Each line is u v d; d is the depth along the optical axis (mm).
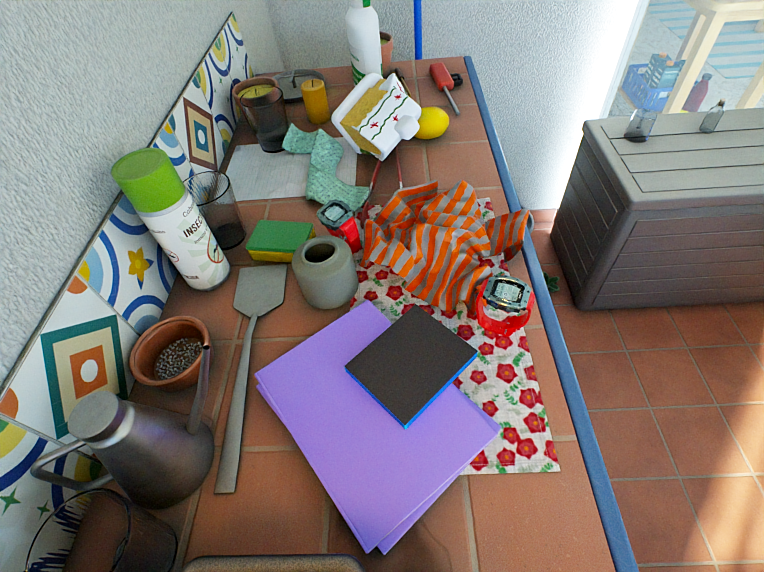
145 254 552
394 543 386
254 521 409
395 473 408
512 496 405
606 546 373
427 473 405
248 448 455
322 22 1227
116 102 522
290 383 478
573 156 1598
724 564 1048
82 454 428
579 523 386
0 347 355
